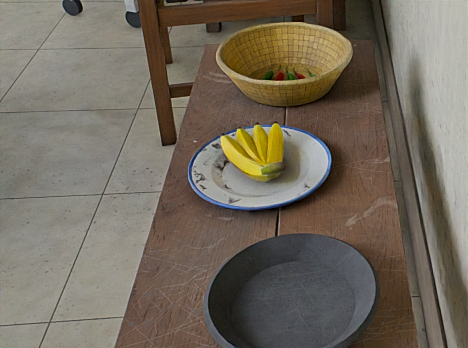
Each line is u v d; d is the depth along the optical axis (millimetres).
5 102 2081
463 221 1035
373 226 1025
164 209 1037
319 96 1309
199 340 839
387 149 1194
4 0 2693
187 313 873
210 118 1251
